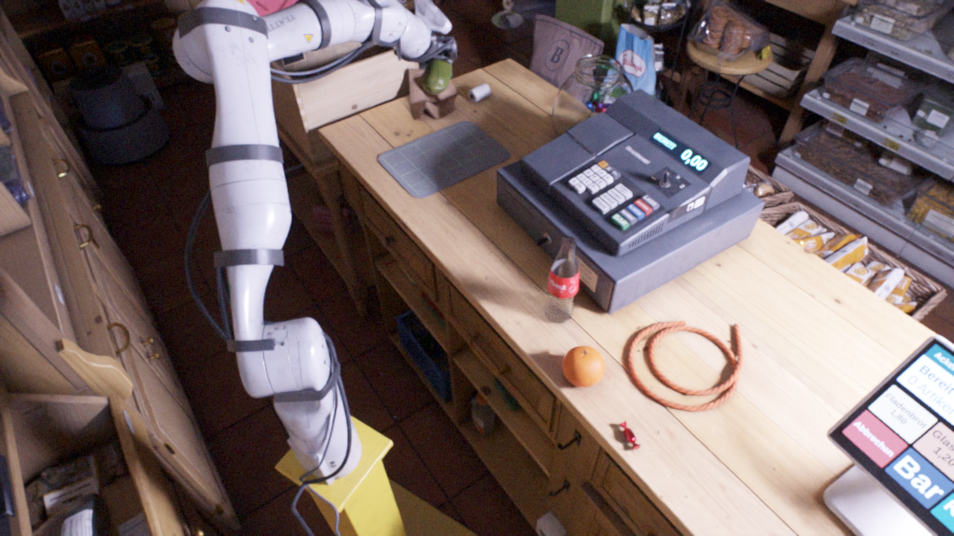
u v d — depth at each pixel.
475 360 1.608
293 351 0.715
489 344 1.292
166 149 3.165
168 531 0.949
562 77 2.845
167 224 2.754
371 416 2.056
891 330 1.133
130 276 2.227
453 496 1.862
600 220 1.144
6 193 1.215
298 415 0.792
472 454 1.954
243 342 0.708
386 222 1.532
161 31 3.411
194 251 2.628
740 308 1.177
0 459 0.772
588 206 1.170
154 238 2.691
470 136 1.592
